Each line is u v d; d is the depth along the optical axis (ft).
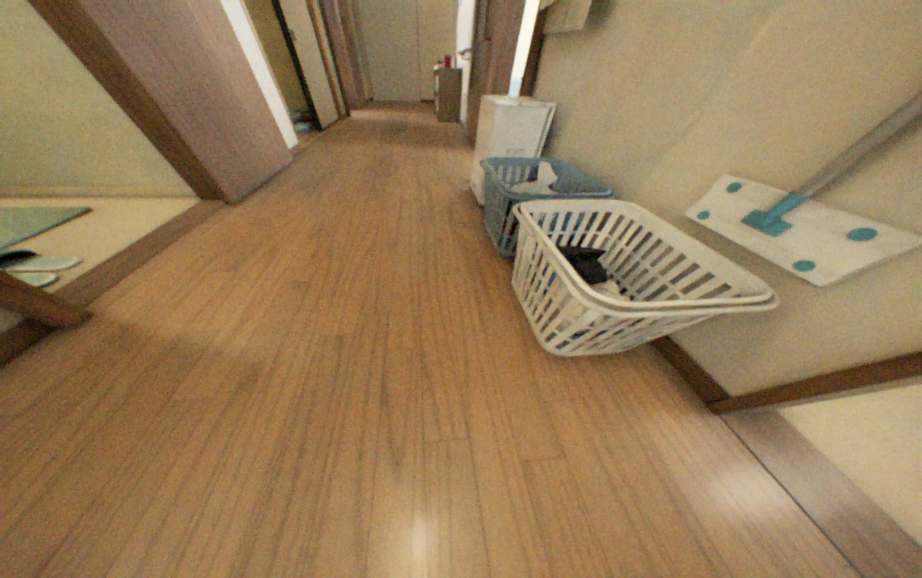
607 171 2.465
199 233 3.122
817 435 1.558
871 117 1.020
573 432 1.523
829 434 1.565
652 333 1.565
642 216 1.958
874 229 1.003
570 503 1.269
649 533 1.195
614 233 2.208
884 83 0.988
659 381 1.801
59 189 3.674
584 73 2.712
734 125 1.461
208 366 1.769
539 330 1.961
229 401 1.592
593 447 1.465
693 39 1.646
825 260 1.127
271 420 1.515
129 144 3.309
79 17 2.173
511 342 2.018
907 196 0.955
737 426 1.575
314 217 3.559
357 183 4.661
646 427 1.559
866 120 1.032
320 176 4.885
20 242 2.841
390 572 1.074
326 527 1.172
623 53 2.197
